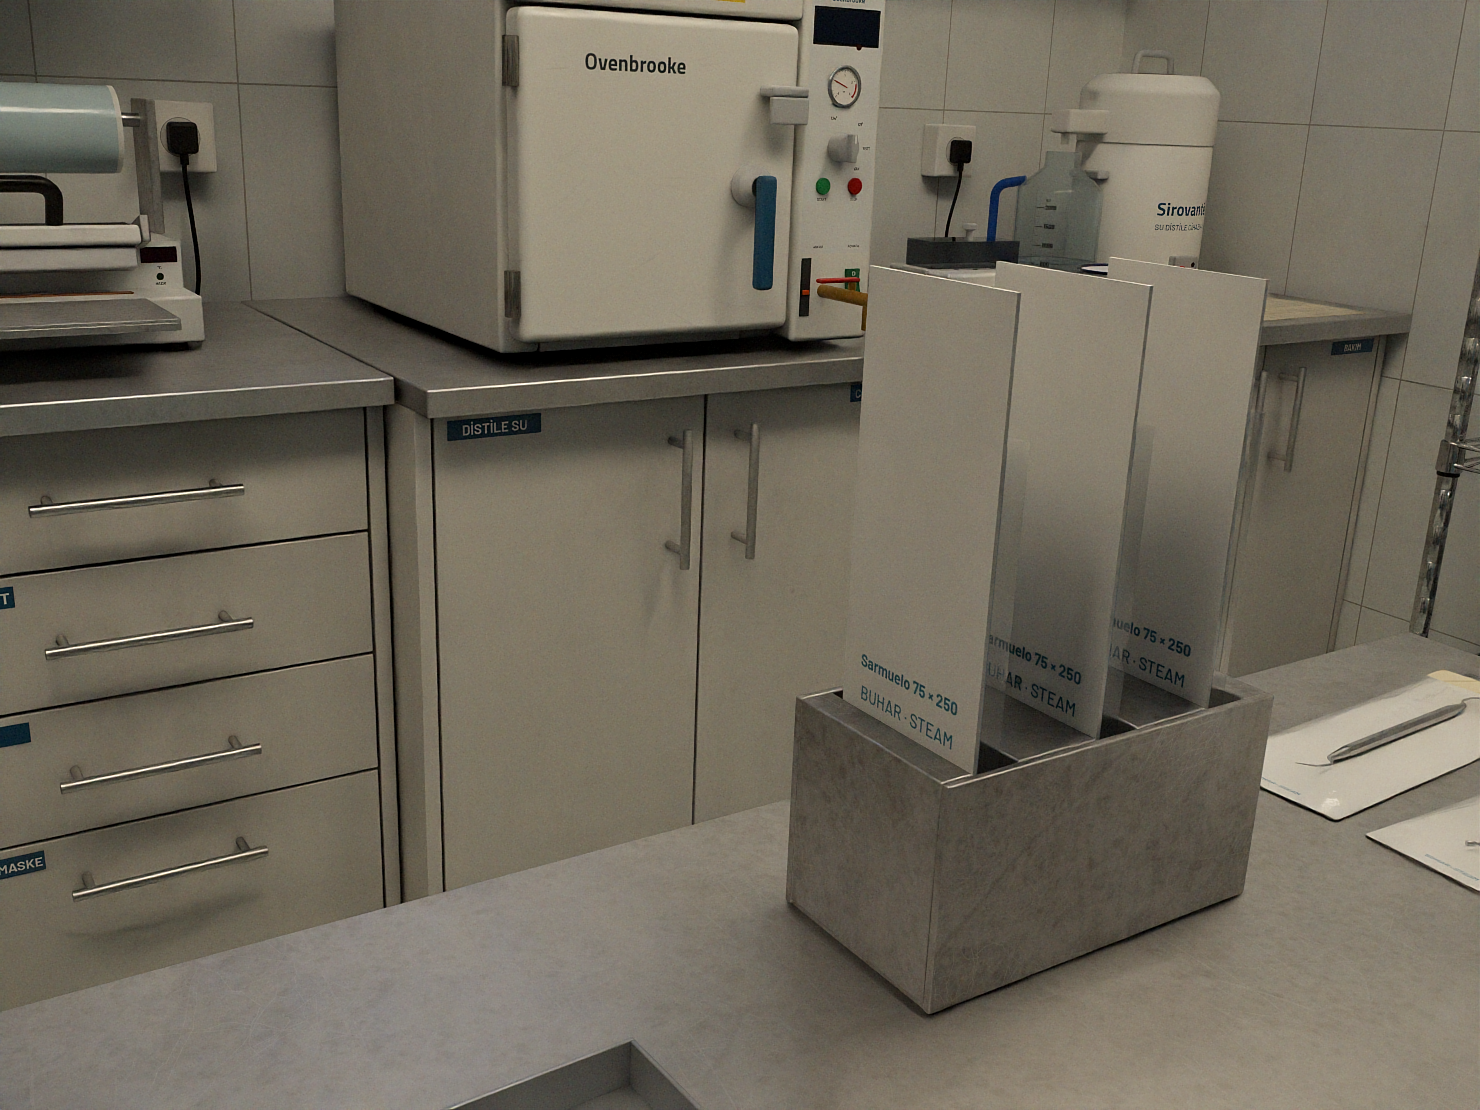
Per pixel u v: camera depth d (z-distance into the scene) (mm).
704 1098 470
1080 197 2513
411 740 1680
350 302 2068
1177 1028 516
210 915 1648
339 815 1703
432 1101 464
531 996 520
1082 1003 528
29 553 1439
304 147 2047
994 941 525
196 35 1932
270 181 2034
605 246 1618
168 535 1508
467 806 1702
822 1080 481
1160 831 562
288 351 1677
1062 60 2762
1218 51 2653
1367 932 582
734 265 1717
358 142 1931
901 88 2577
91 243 1586
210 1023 498
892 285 506
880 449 524
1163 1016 523
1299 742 754
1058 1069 492
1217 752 568
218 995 513
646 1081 463
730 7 1627
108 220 1935
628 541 1724
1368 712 766
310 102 2035
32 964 1552
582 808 1793
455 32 1625
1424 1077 495
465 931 558
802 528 1864
